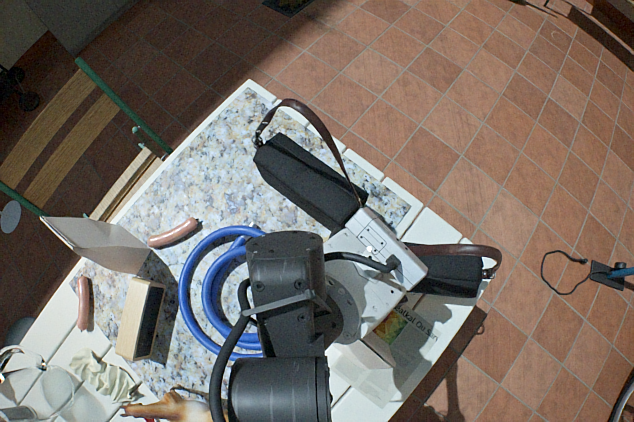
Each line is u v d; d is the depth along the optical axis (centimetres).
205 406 43.1
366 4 178.1
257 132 51.8
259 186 64.8
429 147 146.4
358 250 34.3
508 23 173.7
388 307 30.5
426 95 155.6
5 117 166.8
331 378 53.5
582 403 105.2
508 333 118.9
